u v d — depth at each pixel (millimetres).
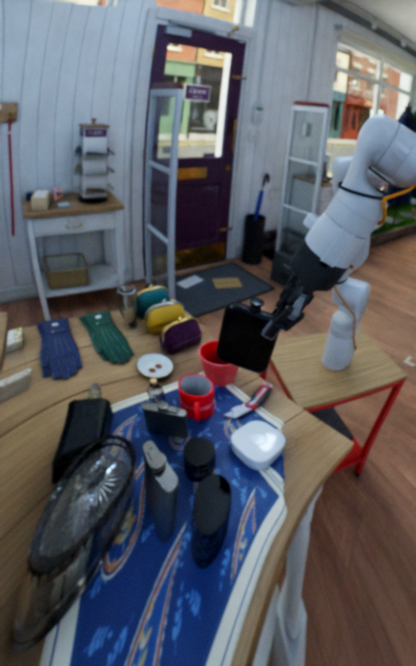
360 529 902
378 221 431
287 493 445
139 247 2494
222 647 348
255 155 3178
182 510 414
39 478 442
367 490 990
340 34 3686
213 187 2927
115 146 2226
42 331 723
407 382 1622
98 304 2062
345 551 862
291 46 3197
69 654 350
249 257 3134
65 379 600
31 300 1828
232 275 2880
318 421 621
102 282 2011
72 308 1912
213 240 3034
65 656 350
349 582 827
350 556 857
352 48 3974
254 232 3086
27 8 1513
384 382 889
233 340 506
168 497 375
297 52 3271
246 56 2851
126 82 2176
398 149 394
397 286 2927
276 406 668
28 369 603
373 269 3281
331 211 437
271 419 621
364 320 2349
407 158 392
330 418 1125
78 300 2030
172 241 1738
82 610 363
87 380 616
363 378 915
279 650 638
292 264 460
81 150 1802
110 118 2153
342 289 929
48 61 1712
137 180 2385
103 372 661
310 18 3293
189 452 459
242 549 389
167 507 379
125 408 568
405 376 912
